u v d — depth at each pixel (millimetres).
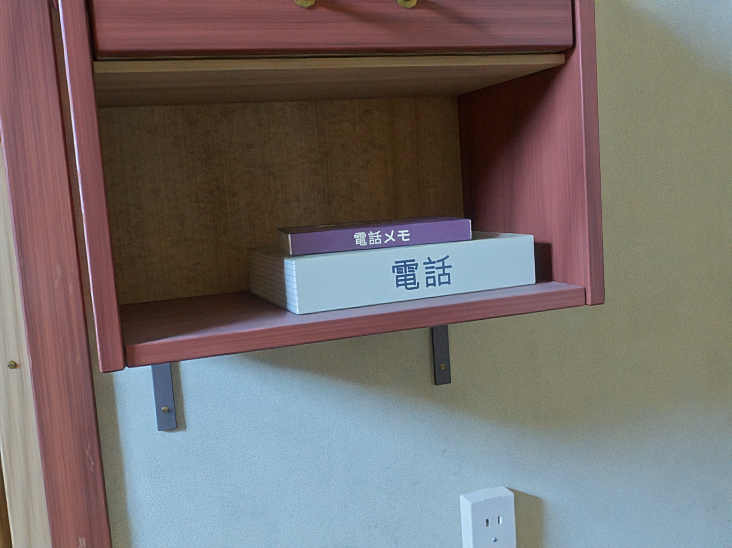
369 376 804
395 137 784
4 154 664
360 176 775
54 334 689
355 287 593
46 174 675
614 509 922
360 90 697
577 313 881
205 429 753
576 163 616
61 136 677
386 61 566
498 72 641
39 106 669
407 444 825
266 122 739
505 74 657
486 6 570
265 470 776
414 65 574
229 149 730
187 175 720
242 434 765
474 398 847
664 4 884
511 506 844
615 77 871
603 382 901
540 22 586
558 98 630
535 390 872
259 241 747
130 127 700
